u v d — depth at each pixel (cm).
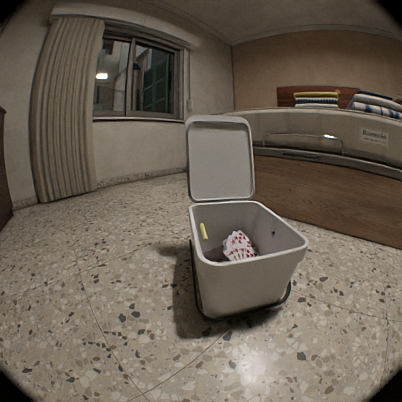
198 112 218.2
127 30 104.4
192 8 126.2
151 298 33.0
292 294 31.6
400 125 24.8
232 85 261.4
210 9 128.6
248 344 21.1
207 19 154.7
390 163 33.8
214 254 43.0
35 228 57.6
